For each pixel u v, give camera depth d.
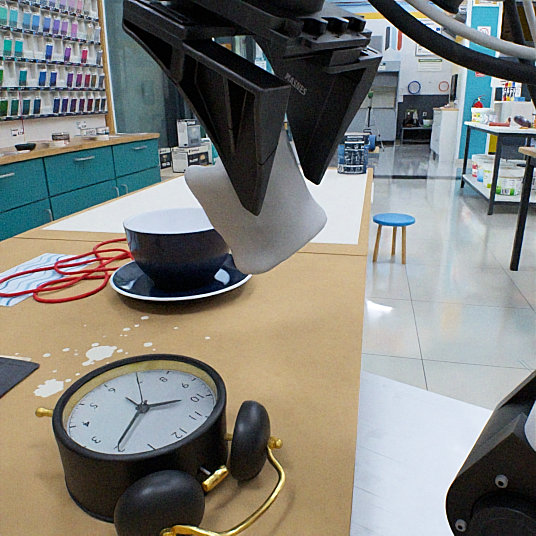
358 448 0.386
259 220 0.272
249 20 0.205
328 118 0.279
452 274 2.766
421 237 3.530
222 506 0.232
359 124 11.272
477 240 3.441
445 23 0.171
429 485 0.347
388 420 0.419
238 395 0.320
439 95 11.388
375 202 4.797
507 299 2.410
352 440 0.277
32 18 2.546
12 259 0.612
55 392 0.324
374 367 1.802
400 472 0.360
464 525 0.193
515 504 0.171
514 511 0.169
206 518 0.225
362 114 11.180
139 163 3.128
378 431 0.406
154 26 0.216
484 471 0.182
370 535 0.306
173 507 0.195
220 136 0.246
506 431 0.179
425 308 2.313
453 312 2.267
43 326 0.424
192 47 0.209
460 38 10.064
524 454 0.169
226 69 0.201
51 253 0.634
